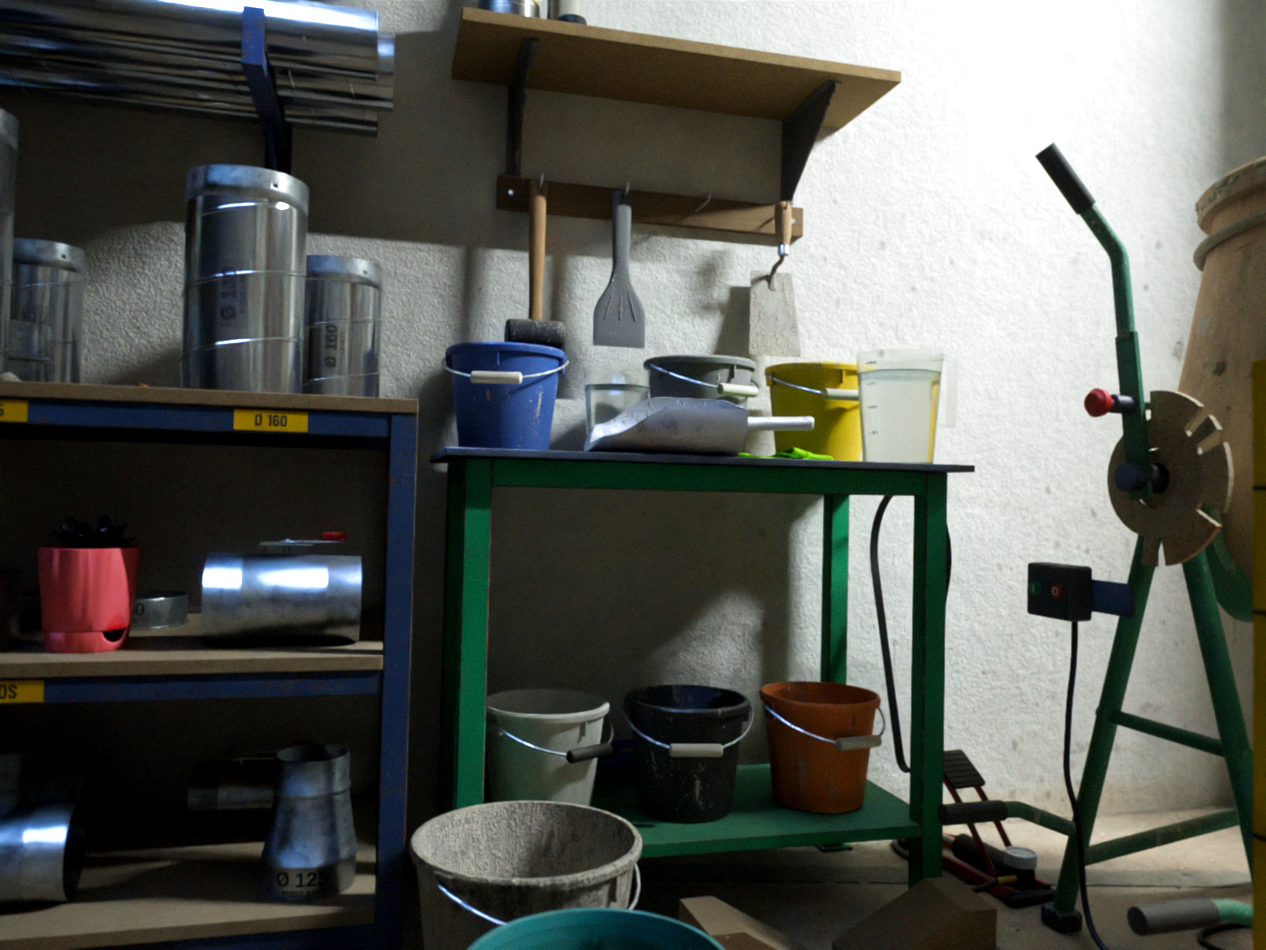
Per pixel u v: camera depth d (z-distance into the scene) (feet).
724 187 6.402
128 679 3.959
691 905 4.515
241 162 5.652
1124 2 7.235
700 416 4.671
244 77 4.954
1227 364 4.784
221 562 4.274
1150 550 4.524
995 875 5.607
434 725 5.855
